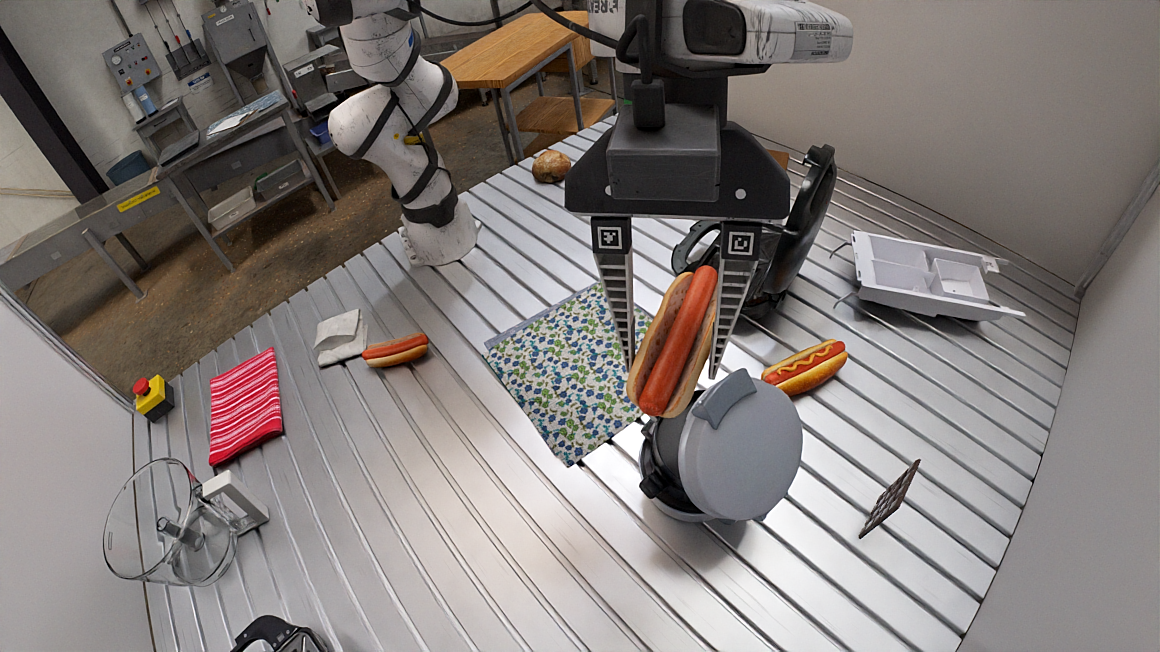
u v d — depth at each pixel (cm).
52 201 358.7
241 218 268.3
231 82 407.7
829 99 96.6
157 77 385.0
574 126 234.5
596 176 25.7
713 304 34.6
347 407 75.5
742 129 23.6
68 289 324.7
